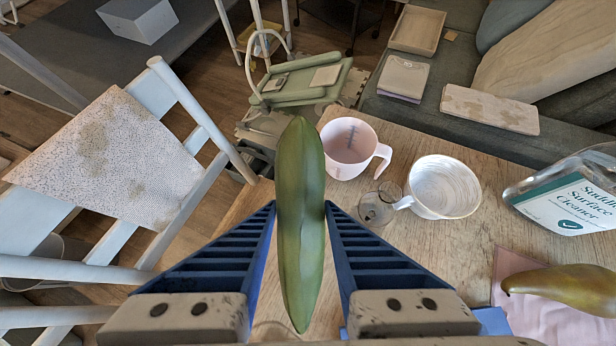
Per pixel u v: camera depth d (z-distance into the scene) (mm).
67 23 1483
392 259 92
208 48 1723
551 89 612
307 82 1115
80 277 329
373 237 111
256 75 1580
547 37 621
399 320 64
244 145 1190
